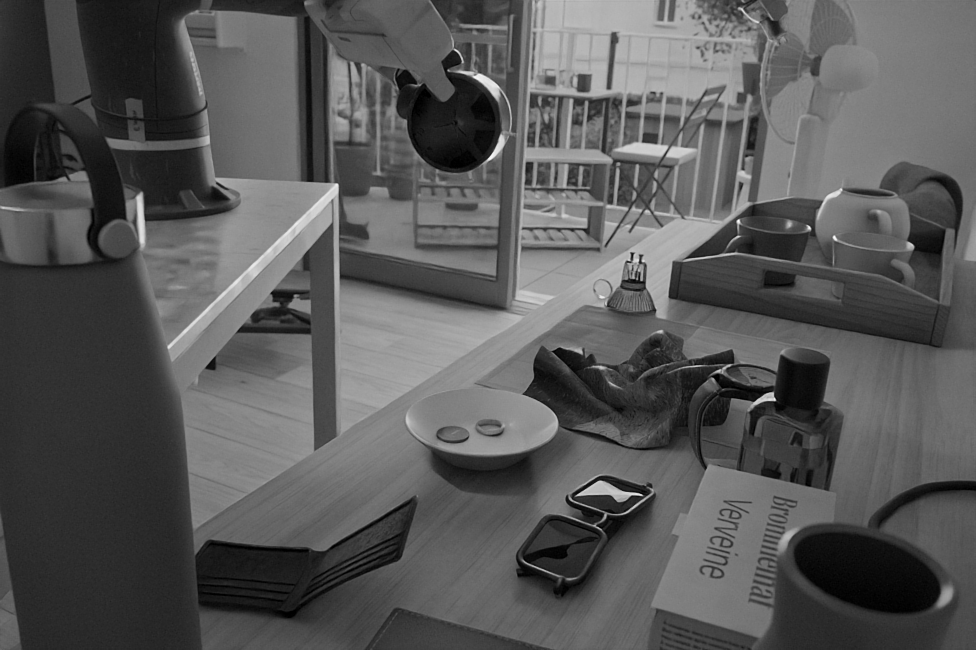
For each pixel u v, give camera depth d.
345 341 3.090
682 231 1.309
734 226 1.208
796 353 0.512
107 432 0.324
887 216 1.041
